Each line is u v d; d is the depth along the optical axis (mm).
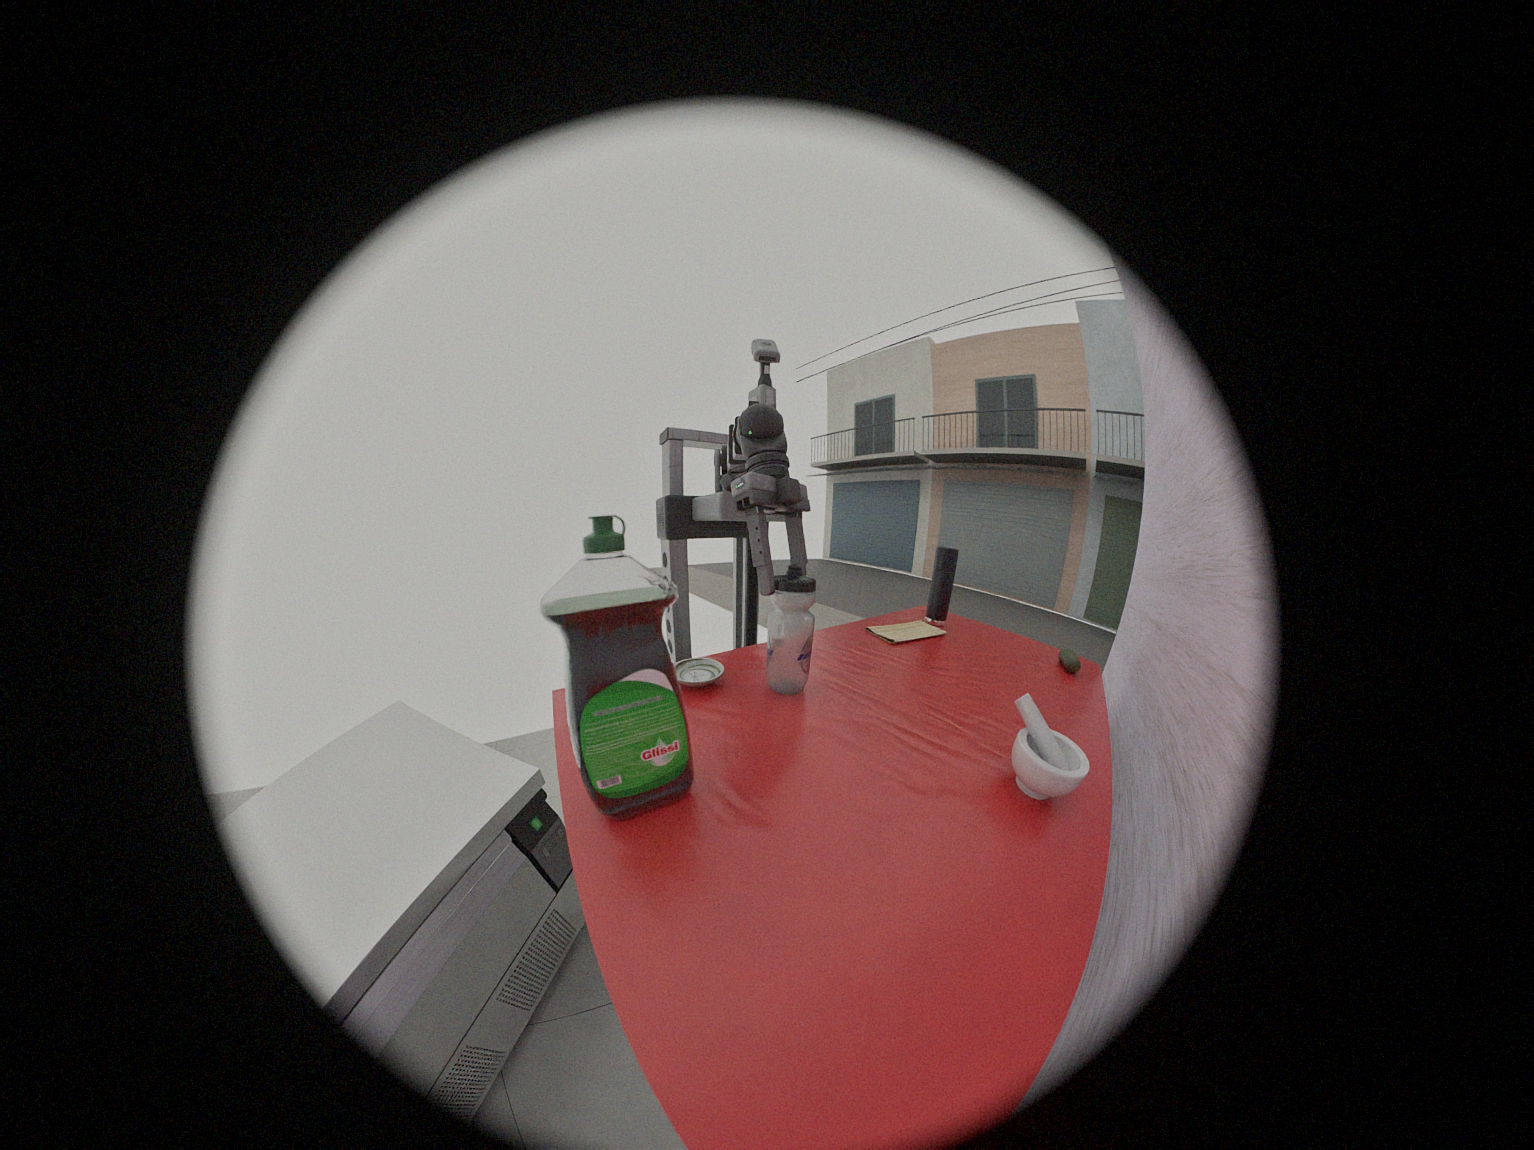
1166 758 183
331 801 259
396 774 380
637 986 125
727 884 206
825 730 401
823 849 234
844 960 142
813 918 175
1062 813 207
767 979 134
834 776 320
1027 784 236
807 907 185
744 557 1320
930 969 121
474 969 243
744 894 198
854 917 172
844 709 448
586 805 273
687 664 561
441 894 241
